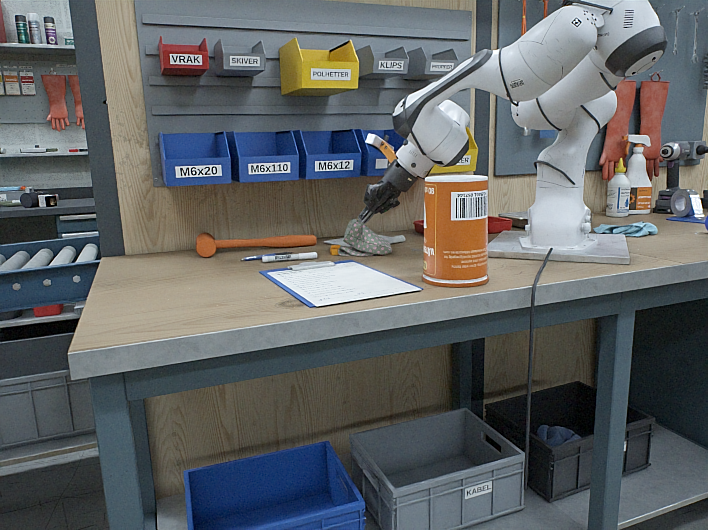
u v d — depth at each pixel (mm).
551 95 1215
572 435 1716
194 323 857
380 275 1123
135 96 1405
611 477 1280
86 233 3238
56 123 3621
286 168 1350
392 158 1325
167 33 1400
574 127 1283
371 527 1432
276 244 1480
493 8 1736
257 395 1682
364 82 1608
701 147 2097
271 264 1286
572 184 1287
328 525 1254
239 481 1465
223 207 1539
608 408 1248
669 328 1879
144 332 821
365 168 1447
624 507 1480
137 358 783
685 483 1575
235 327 833
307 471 1529
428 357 1891
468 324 1048
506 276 1100
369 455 1463
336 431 1810
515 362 2040
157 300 999
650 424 1617
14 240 3719
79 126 3737
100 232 1433
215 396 1633
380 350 986
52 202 3240
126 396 837
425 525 1365
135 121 1416
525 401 1786
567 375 2151
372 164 1433
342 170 1408
